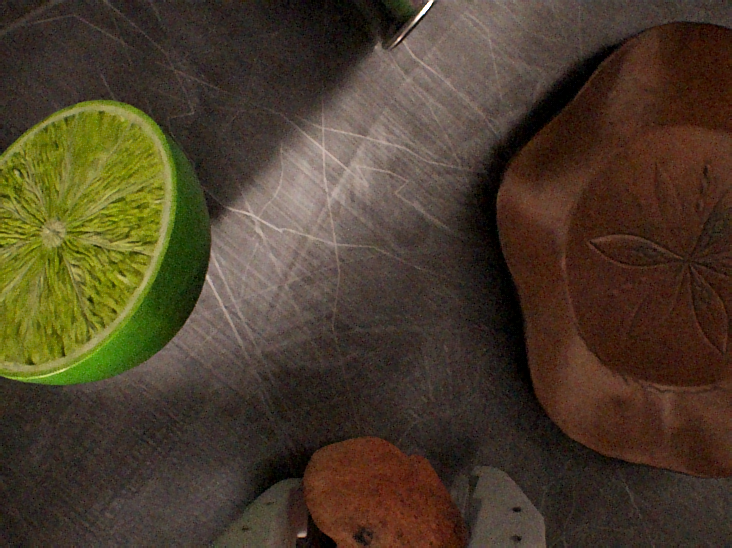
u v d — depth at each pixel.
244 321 0.201
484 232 0.206
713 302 0.213
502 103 0.204
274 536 0.175
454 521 0.189
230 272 0.200
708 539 0.219
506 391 0.210
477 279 0.207
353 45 0.199
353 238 0.203
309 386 0.204
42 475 0.199
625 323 0.211
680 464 0.204
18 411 0.197
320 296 0.203
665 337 0.212
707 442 0.209
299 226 0.201
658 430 0.207
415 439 0.208
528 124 0.206
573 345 0.209
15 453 0.197
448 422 0.209
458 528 0.189
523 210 0.201
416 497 0.186
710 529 0.219
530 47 0.204
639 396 0.211
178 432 0.201
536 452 0.212
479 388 0.209
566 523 0.214
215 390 0.202
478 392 0.209
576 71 0.206
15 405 0.197
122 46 0.194
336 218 0.202
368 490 0.181
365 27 0.199
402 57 0.201
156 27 0.194
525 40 0.204
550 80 0.205
